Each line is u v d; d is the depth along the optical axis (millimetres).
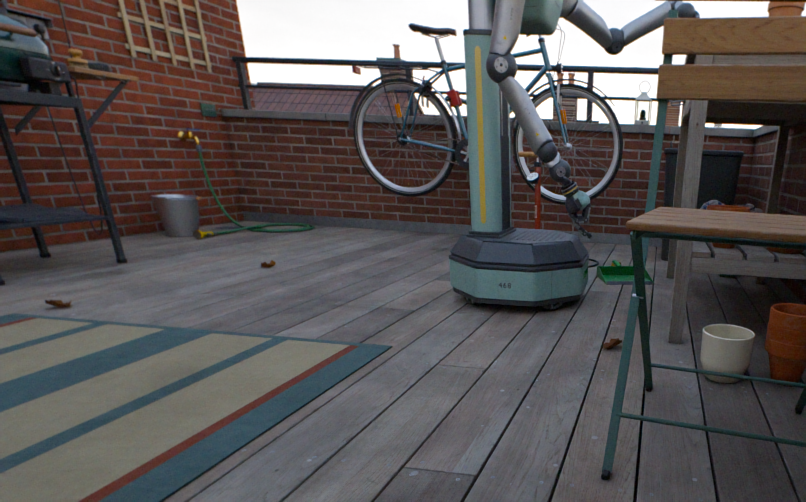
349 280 2331
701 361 1424
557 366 1468
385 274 2477
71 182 2828
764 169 2993
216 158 3731
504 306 2035
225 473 925
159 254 2684
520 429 1118
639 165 3529
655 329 1836
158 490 861
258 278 2292
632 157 3517
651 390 1339
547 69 3078
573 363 1496
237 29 3818
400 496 881
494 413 1182
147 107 3206
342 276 2399
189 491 870
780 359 1371
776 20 941
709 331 1454
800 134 2256
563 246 1953
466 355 1518
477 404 1221
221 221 3818
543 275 1885
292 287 2170
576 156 3560
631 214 3648
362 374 1356
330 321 1763
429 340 1625
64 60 2747
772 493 936
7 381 1216
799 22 933
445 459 995
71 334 1525
